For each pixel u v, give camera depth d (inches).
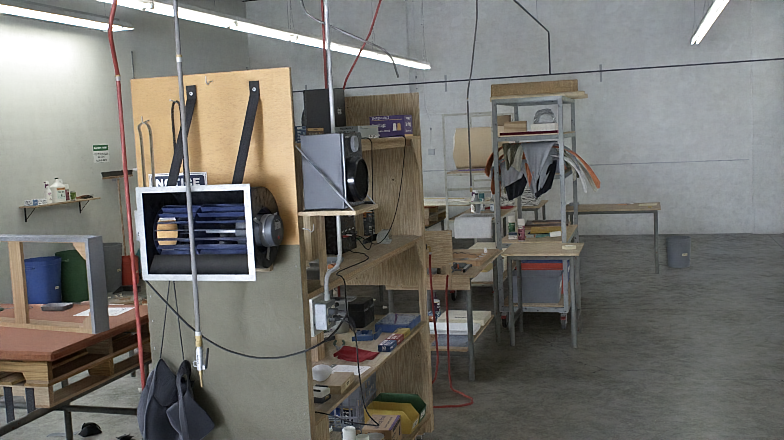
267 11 604.76
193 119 124.57
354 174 120.51
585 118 547.93
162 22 503.50
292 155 120.55
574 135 341.75
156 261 117.98
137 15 478.76
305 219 157.96
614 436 195.83
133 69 472.06
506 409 218.39
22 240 178.18
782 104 513.25
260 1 605.55
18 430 220.92
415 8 573.20
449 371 240.56
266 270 122.25
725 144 524.92
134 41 475.41
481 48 562.93
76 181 424.55
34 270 376.50
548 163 297.45
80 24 409.04
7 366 162.82
